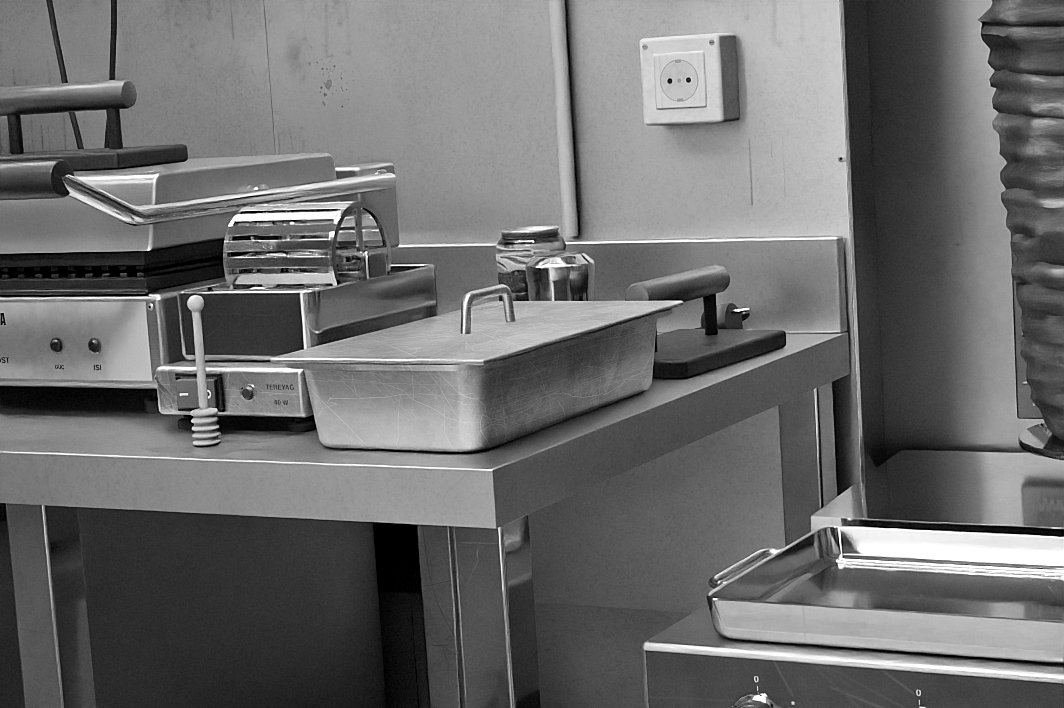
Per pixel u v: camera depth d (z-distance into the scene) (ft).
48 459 5.342
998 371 5.992
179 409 5.528
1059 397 5.072
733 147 6.773
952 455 5.986
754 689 4.702
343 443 5.102
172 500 5.177
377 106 7.363
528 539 4.959
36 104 6.456
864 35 5.945
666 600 7.109
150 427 5.644
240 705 6.597
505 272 6.552
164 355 5.778
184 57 7.712
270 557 6.728
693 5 6.769
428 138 7.287
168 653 6.289
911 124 6.009
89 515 5.982
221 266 6.119
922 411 6.111
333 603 7.035
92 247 5.880
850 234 5.565
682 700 4.789
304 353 5.136
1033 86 4.932
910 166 6.027
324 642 6.991
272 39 7.525
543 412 5.182
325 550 6.993
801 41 6.619
